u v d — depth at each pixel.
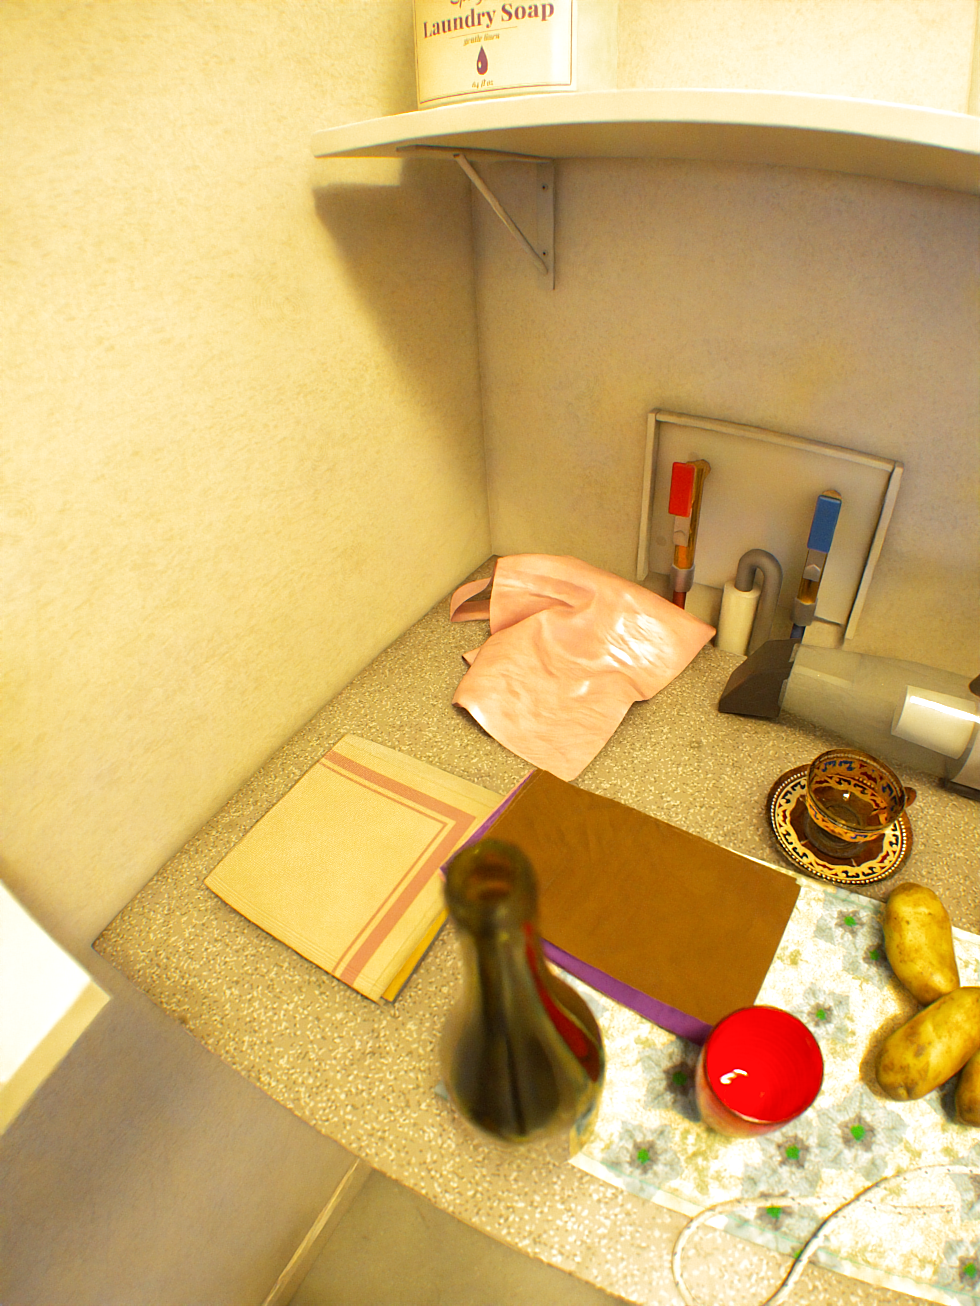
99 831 0.443
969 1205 0.321
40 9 0.185
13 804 0.365
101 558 0.384
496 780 0.596
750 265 0.528
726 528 0.722
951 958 0.416
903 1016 0.423
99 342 0.322
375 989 0.426
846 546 0.669
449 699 0.677
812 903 0.497
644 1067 0.404
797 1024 0.345
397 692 0.685
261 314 0.428
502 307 0.660
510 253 0.612
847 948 0.467
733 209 0.499
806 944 0.471
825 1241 0.316
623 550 0.811
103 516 0.374
